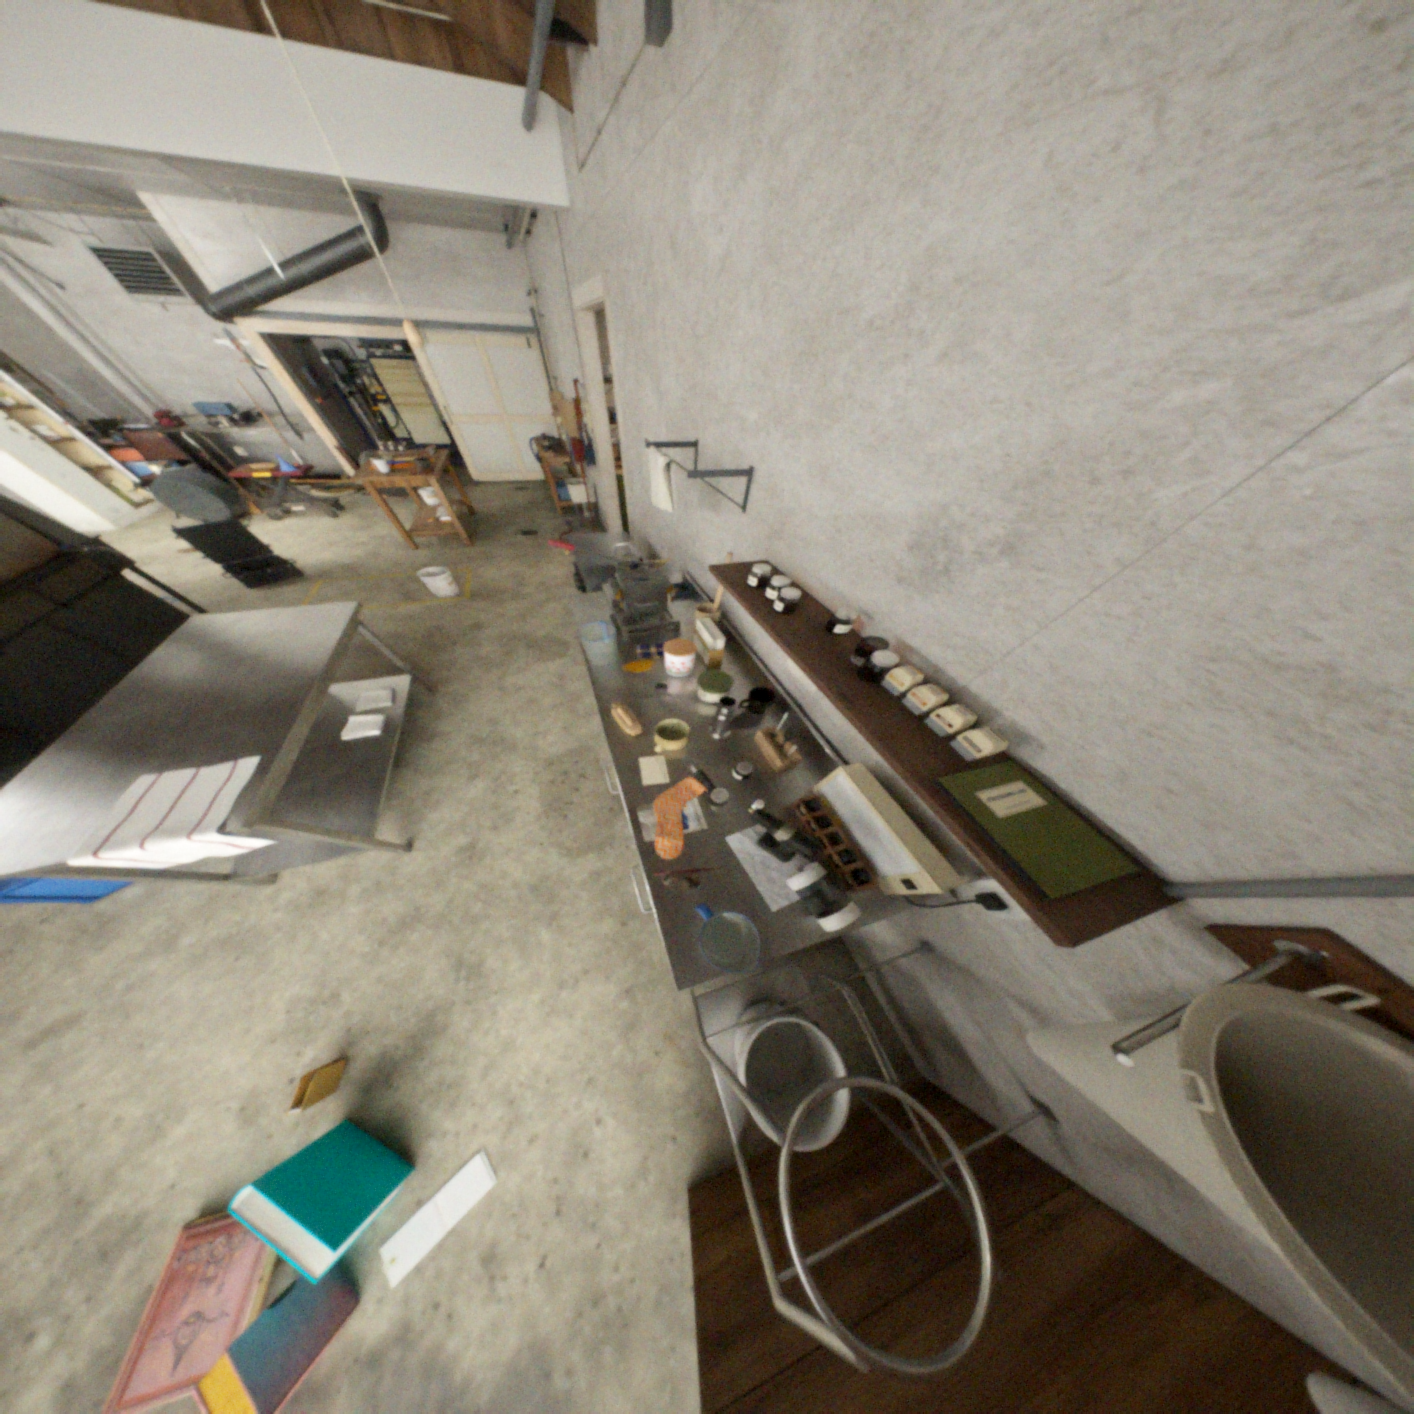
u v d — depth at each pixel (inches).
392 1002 50.71
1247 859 15.79
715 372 44.17
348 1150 39.61
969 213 18.09
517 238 160.26
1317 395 11.56
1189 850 17.42
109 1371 32.22
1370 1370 16.86
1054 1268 24.58
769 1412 21.90
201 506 160.72
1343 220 10.51
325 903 59.17
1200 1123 11.06
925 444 23.39
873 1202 32.72
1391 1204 12.21
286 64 59.98
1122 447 15.67
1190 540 14.71
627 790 41.61
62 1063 45.41
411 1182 40.00
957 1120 38.82
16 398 145.05
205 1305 33.53
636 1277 36.42
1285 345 11.80
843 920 29.78
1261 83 10.99
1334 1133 13.56
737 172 31.50
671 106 37.20
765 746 44.53
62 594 84.96
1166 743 17.08
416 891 60.95
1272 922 15.65
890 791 36.63
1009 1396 19.81
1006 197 16.73
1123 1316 21.47
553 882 62.76
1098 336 15.39
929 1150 27.35
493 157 71.64
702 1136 43.10
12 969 51.75
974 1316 17.38
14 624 76.39
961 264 18.98
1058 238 15.63
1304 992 13.56
